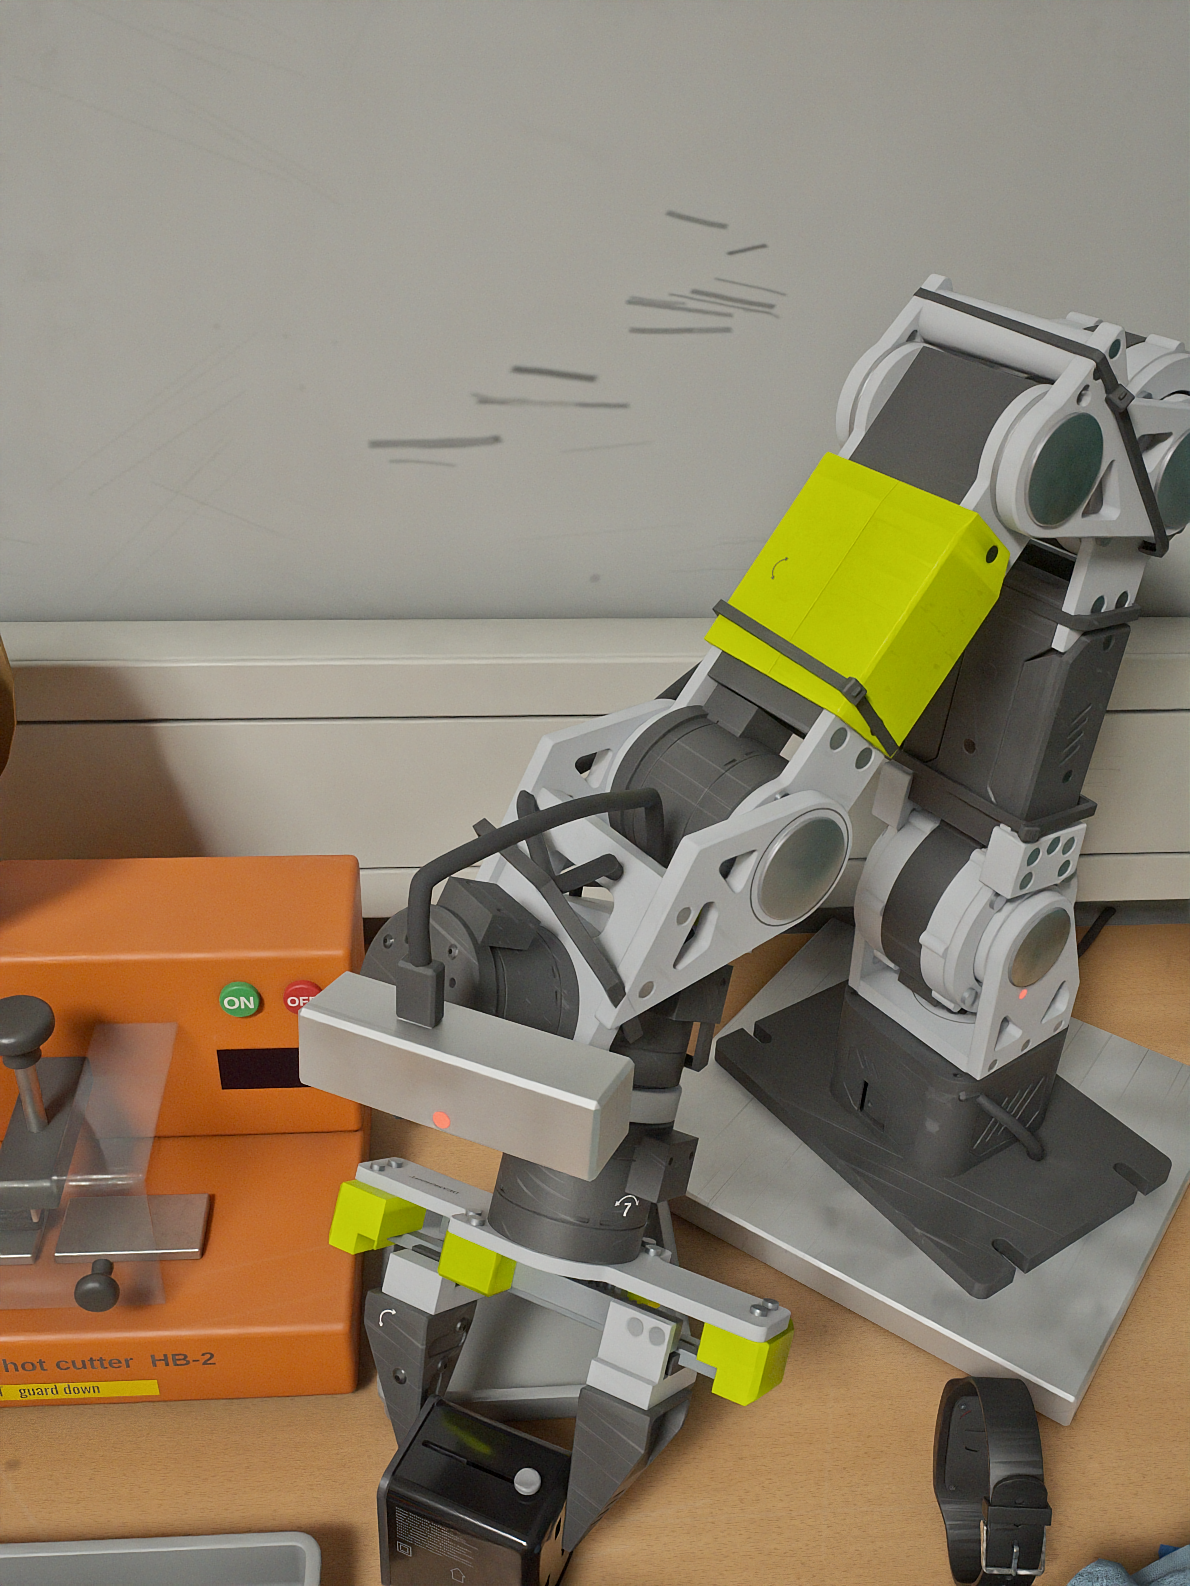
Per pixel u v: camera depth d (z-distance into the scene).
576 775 0.499
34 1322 0.548
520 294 0.664
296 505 0.708
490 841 0.392
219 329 0.661
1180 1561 0.474
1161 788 0.773
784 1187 0.662
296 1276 0.571
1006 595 0.548
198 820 0.734
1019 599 0.544
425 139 0.627
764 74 0.624
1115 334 0.451
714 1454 0.567
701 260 0.663
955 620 0.476
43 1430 0.565
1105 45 0.628
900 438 0.487
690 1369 0.498
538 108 0.624
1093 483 0.479
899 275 0.674
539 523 0.723
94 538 0.708
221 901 0.608
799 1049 0.727
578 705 0.718
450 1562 0.488
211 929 0.592
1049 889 0.602
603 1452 0.476
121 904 0.604
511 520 0.721
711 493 0.722
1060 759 0.561
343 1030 0.397
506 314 0.668
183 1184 0.609
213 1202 0.601
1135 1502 0.555
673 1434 0.492
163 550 0.714
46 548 0.708
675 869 0.441
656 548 0.735
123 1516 0.536
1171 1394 0.596
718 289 0.670
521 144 0.631
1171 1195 0.664
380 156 0.629
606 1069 0.385
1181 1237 0.667
